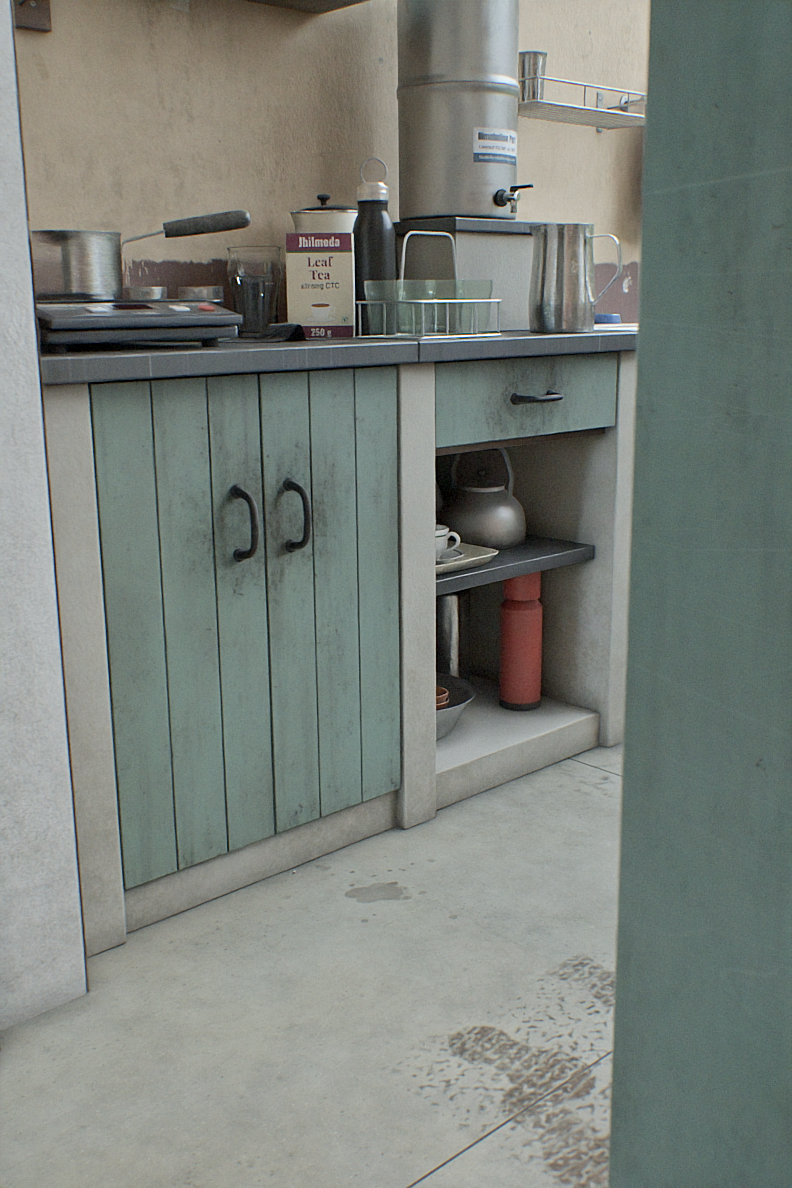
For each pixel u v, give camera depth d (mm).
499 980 1575
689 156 390
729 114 373
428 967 1607
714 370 392
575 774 2251
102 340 1543
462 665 2498
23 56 1869
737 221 376
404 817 2017
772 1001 405
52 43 1897
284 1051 1431
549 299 2116
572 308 2113
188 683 1679
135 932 1705
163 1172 1234
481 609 2573
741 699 400
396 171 2409
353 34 2284
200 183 2115
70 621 1536
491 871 1874
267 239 2228
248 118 2159
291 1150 1264
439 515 2341
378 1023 1484
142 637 1617
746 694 398
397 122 2390
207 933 1700
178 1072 1394
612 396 2212
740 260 377
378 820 2003
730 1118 430
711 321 391
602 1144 1267
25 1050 1439
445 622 2471
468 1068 1395
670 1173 464
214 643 1698
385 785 1978
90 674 1568
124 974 1599
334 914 1749
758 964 408
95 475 1533
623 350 2206
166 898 1735
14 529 1384
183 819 1712
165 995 1549
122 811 1641
